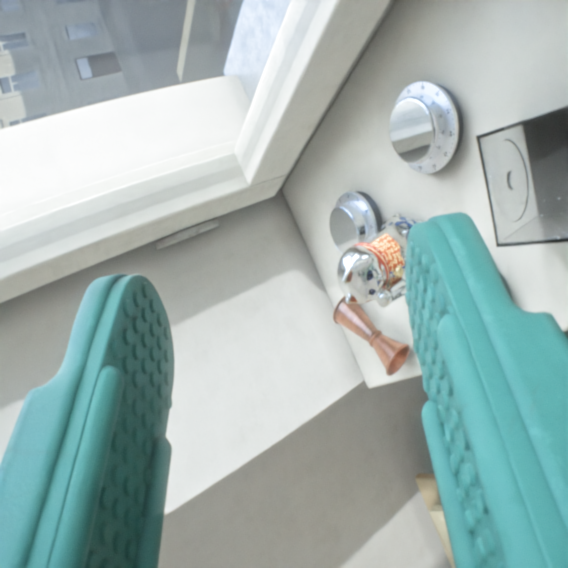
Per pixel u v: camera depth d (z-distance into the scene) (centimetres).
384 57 40.4
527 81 28.7
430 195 41.1
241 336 57.9
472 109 33.7
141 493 6.6
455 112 33.6
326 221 59.1
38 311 48.5
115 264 54.1
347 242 49.7
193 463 50.2
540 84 27.9
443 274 5.9
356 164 49.7
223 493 82.5
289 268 64.1
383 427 101.2
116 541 5.6
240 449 53.0
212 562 77.3
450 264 6.0
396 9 37.0
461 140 35.8
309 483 89.9
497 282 5.6
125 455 6.3
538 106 28.6
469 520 5.3
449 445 6.3
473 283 5.6
